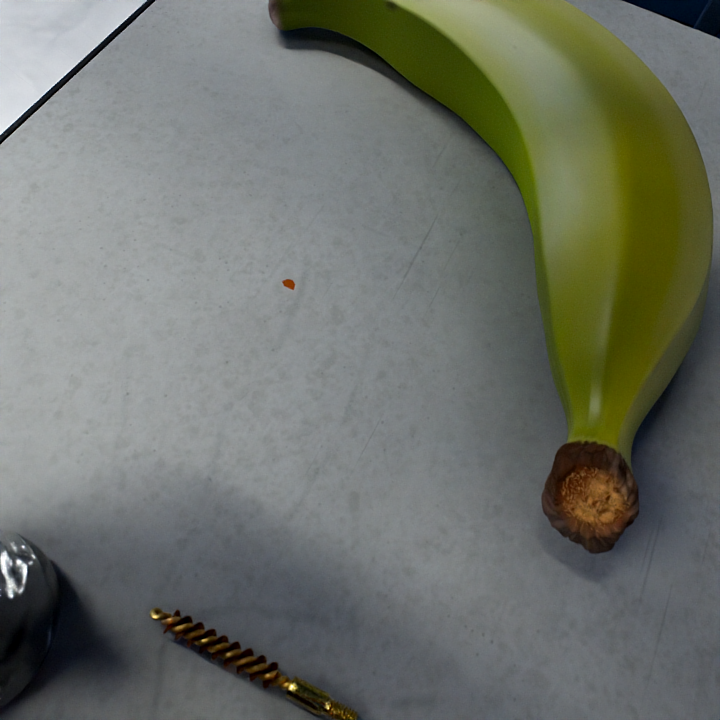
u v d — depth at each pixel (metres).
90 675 0.155
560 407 0.199
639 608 0.174
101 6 0.484
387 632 0.165
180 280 0.205
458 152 0.242
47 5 0.478
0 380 0.185
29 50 0.456
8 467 0.174
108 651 0.157
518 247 0.225
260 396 0.191
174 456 0.180
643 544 0.182
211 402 0.188
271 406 0.190
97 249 0.207
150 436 0.182
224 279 0.207
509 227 0.228
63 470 0.175
